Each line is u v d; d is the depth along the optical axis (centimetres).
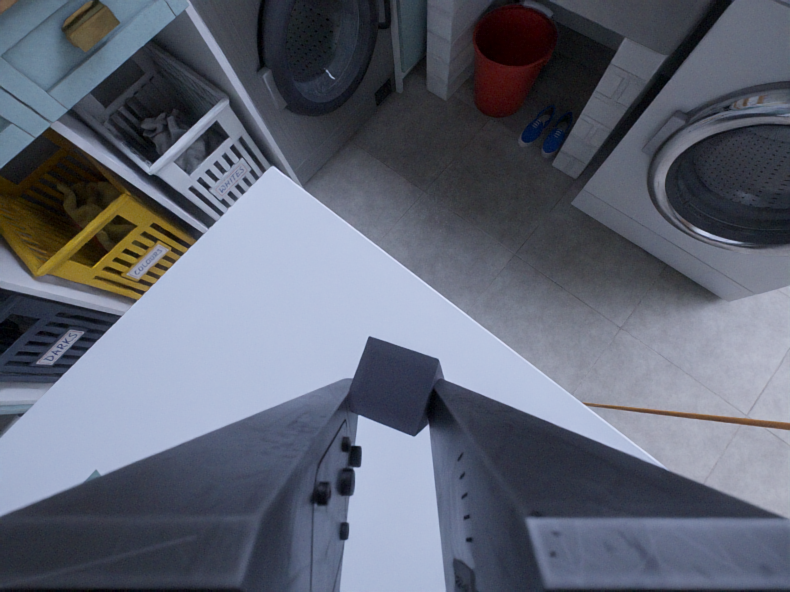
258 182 34.0
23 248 87.2
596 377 111.8
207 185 114.9
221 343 30.1
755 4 58.4
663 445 105.2
